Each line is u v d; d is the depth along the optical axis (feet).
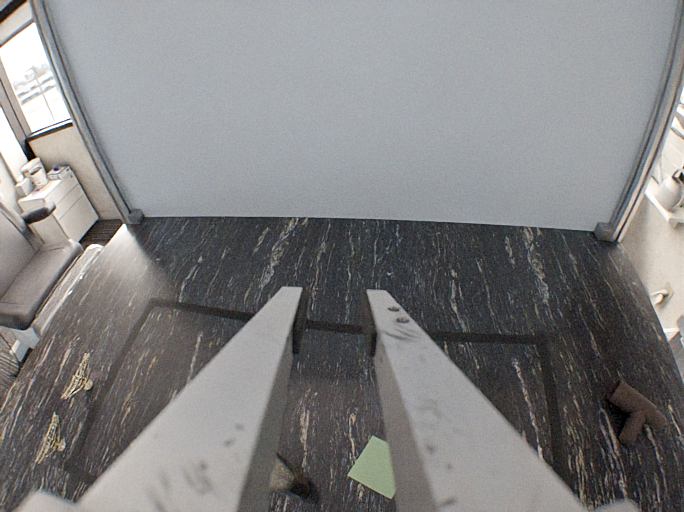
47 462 1.384
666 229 3.501
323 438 1.574
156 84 2.192
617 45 1.416
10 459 1.340
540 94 1.821
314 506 1.314
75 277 4.400
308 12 1.738
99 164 2.682
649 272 3.913
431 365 0.210
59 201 7.144
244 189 2.829
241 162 2.632
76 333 2.178
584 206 2.320
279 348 0.227
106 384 1.843
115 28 1.848
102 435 1.573
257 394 0.169
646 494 0.988
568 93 1.756
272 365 0.203
